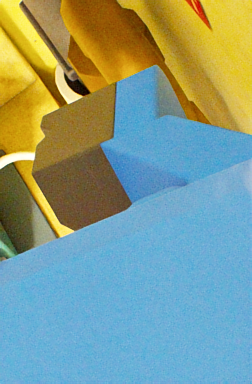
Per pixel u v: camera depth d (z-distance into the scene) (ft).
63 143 0.346
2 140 2.407
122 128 0.331
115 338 0.181
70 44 1.258
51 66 2.518
